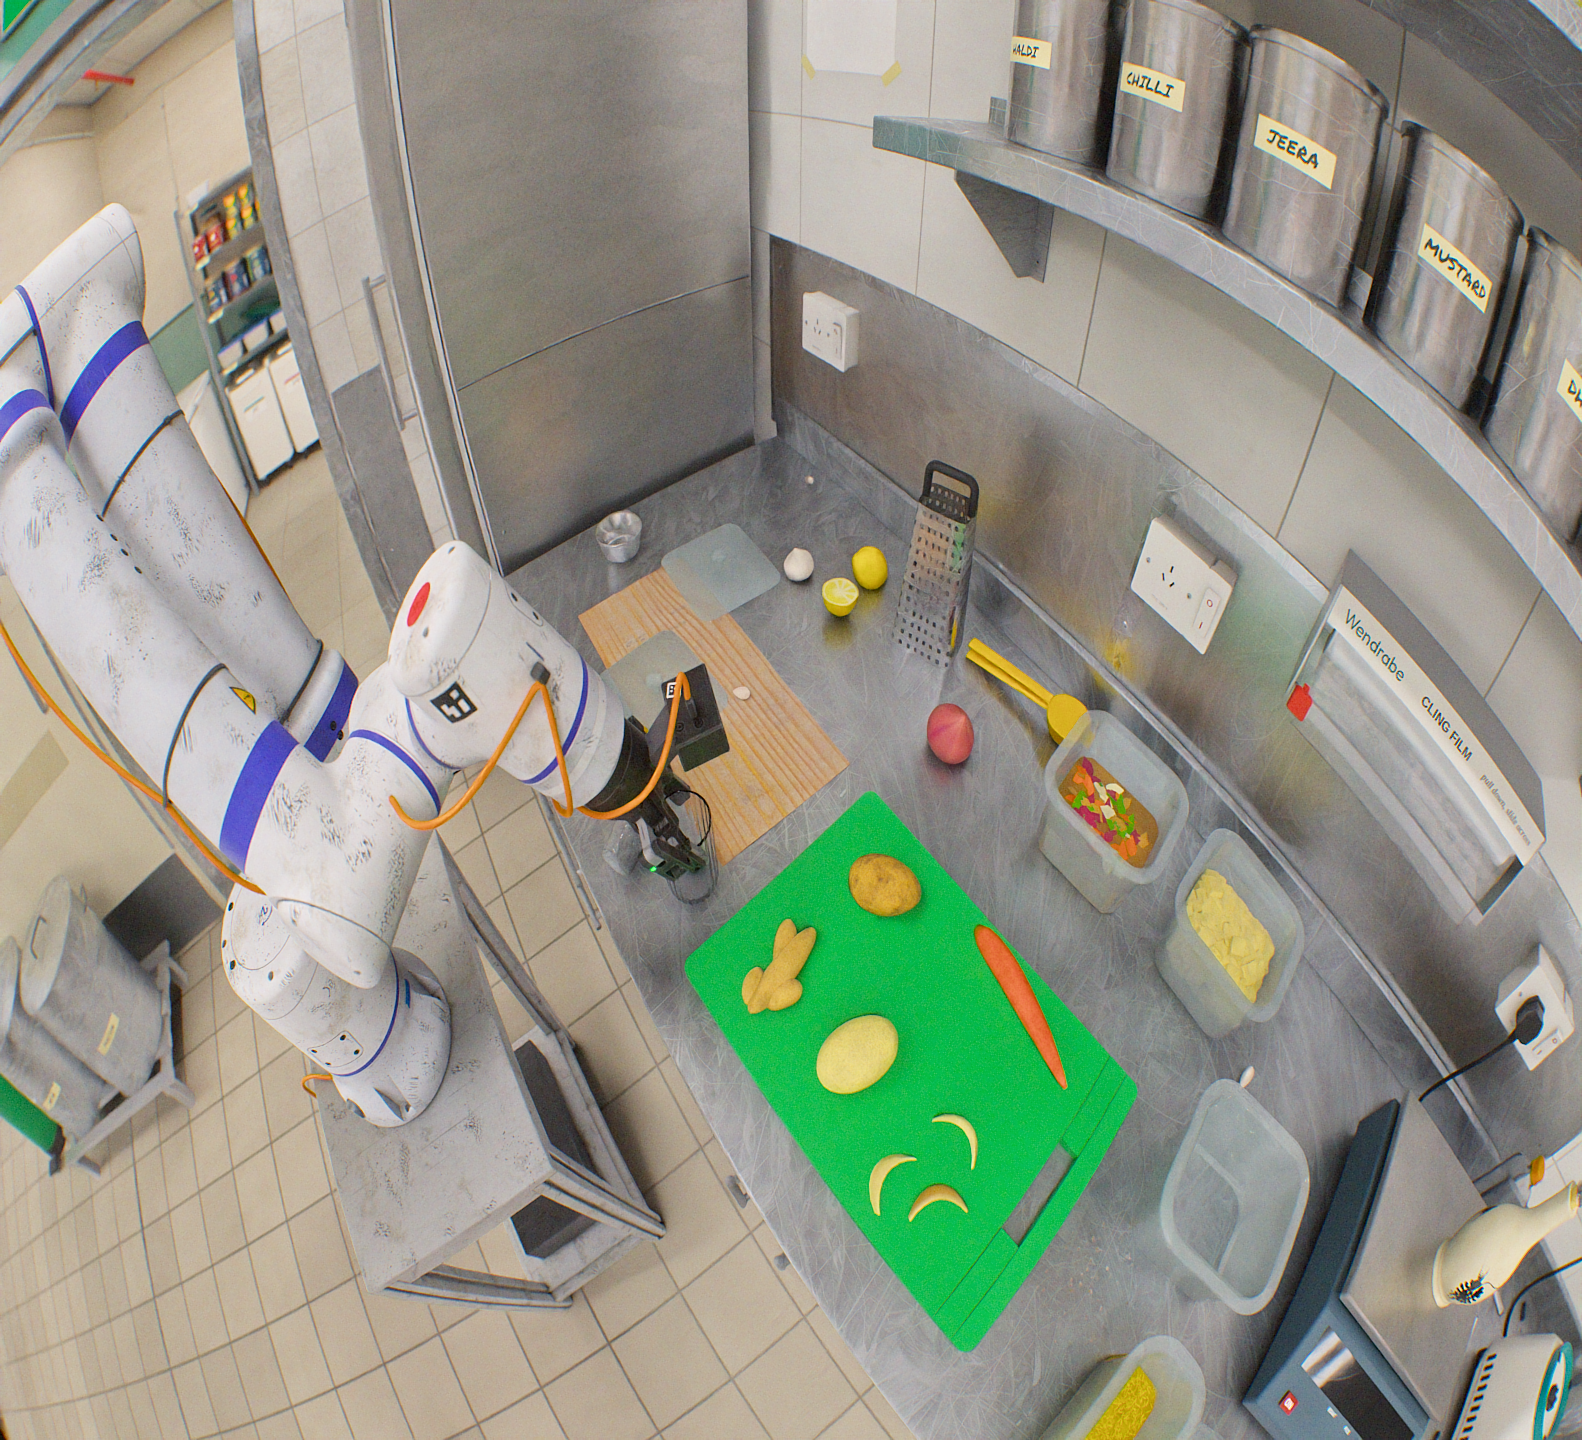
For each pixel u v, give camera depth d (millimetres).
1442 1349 197
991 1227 486
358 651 2153
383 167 575
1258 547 561
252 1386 654
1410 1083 472
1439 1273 249
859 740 837
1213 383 540
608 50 688
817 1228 503
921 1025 608
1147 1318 418
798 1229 503
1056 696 839
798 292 1076
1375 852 509
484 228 727
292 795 336
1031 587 895
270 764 328
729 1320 1044
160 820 1140
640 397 1065
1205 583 609
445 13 508
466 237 716
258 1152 1050
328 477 3033
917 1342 437
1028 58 420
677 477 1213
